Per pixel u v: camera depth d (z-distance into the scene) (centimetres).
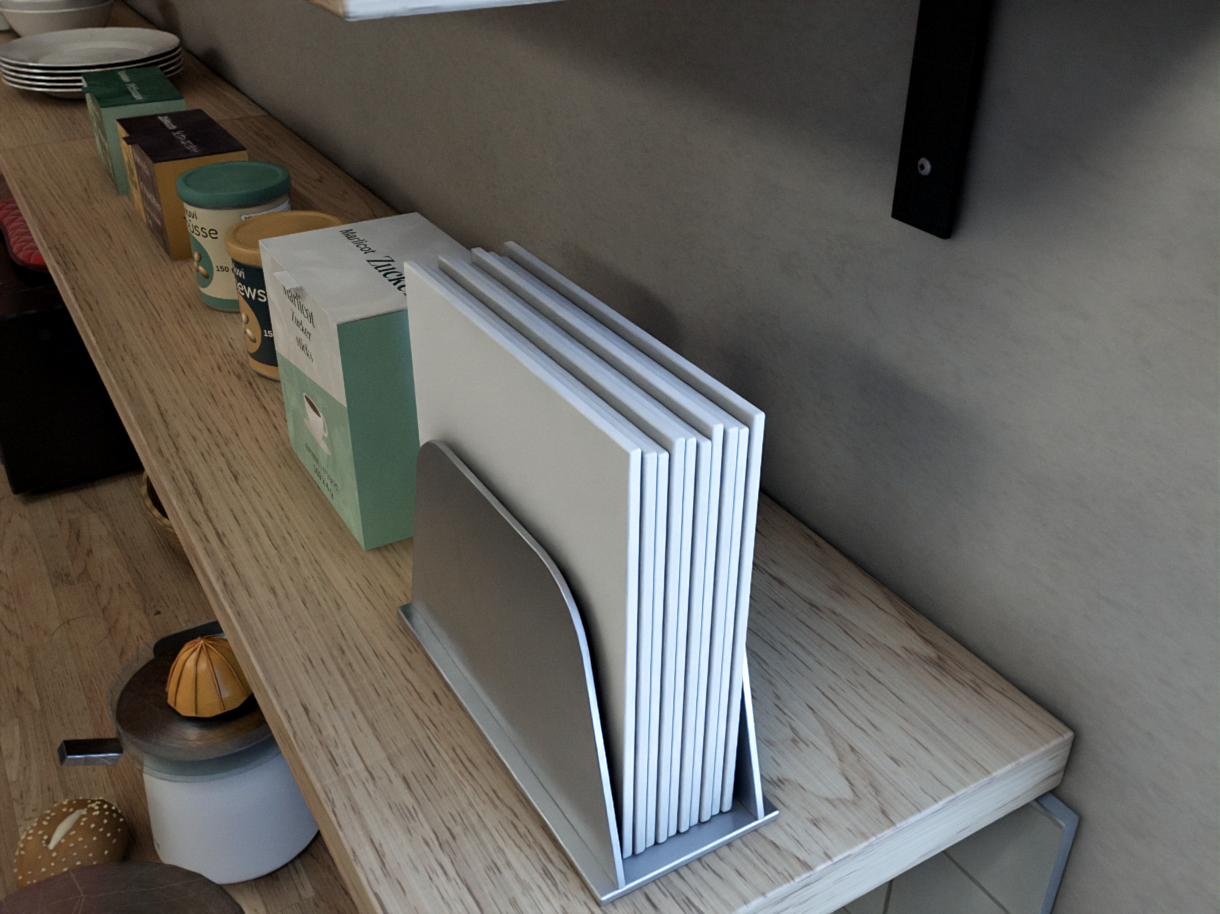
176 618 131.5
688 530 34.0
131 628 129.9
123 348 74.8
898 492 51.9
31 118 122.3
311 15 105.2
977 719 46.3
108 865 50.7
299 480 61.3
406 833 41.2
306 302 53.1
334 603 52.4
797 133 51.5
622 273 68.3
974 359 45.9
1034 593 46.4
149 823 106.2
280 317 58.4
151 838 104.7
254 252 66.4
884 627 51.2
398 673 48.4
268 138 116.4
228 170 79.6
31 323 141.4
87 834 98.5
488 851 40.5
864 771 43.9
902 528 52.4
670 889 39.2
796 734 45.5
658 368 36.6
